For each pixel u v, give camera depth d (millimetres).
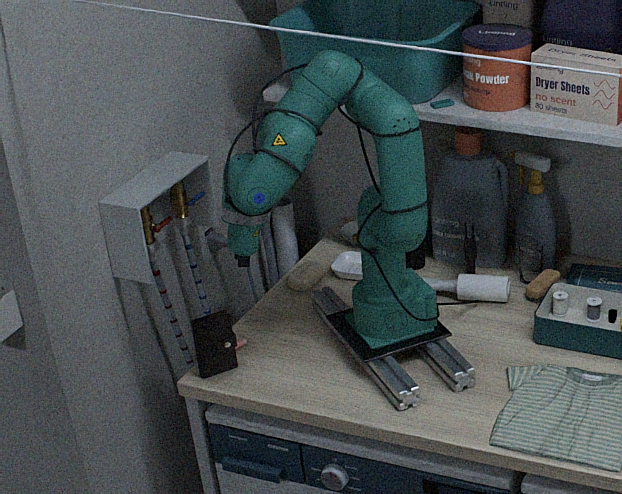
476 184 2244
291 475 2012
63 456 1930
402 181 1764
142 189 1886
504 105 1996
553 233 2275
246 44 2219
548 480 1860
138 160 1937
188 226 2041
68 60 1704
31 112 1643
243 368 2000
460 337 2105
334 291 2242
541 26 2056
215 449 2041
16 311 1757
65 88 1710
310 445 1966
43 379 1839
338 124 2409
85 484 1952
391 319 1978
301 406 1906
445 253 2336
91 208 1831
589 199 2321
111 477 2013
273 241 2470
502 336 2111
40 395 1863
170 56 1973
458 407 1915
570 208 2345
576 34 2027
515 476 1900
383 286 1964
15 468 1998
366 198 1893
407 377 1919
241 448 2017
